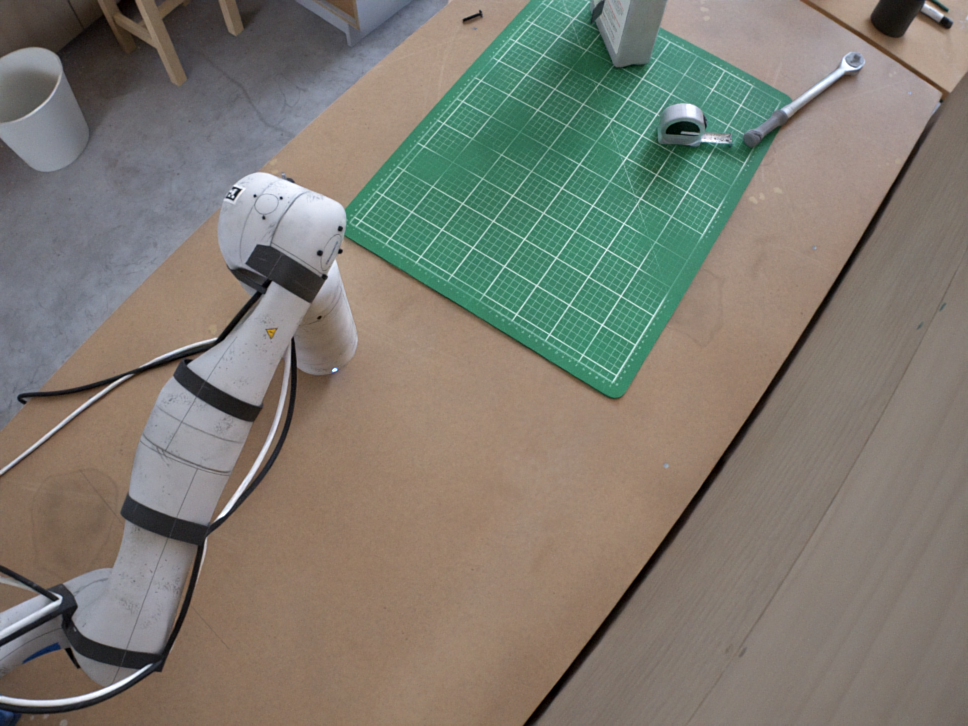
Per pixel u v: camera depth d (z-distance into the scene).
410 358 0.978
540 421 0.950
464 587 0.877
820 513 0.458
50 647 0.690
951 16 1.283
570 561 0.888
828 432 0.575
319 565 0.885
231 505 0.727
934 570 0.270
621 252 1.031
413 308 1.003
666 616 0.652
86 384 0.961
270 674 0.838
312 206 0.680
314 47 2.206
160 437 0.664
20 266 1.941
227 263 0.723
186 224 1.985
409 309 1.002
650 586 0.828
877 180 1.087
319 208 0.681
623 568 0.885
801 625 0.360
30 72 1.954
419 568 0.885
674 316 1.002
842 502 0.432
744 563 0.543
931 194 0.793
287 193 0.684
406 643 0.854
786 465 0.634
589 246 1.034
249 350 0.673
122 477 0.918
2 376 1.828
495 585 0.878
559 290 1.010
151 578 0.663
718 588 0.561
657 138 1.101
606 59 1.155
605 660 0.753
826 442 0.560
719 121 1.115
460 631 0.859
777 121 1.094
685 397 0.962
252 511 0.906
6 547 0.883
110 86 2.161
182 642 0.849
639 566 0.886
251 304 0.754
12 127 1.812
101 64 2.194
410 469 0.927
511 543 0.896
